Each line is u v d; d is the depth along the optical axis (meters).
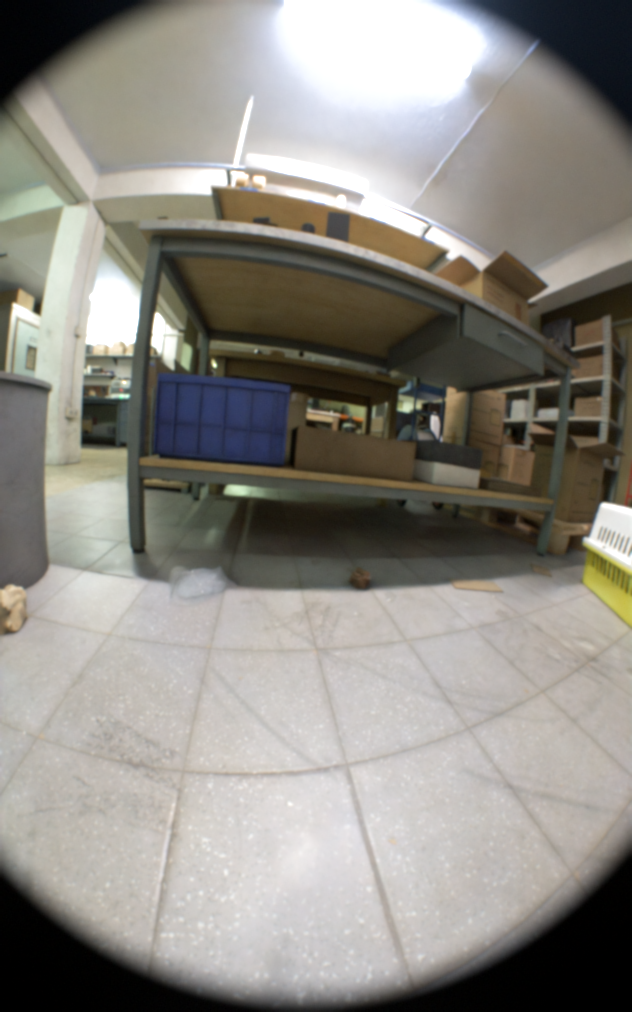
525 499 0.893
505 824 0.149
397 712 0.312
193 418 0.676
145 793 0.171
